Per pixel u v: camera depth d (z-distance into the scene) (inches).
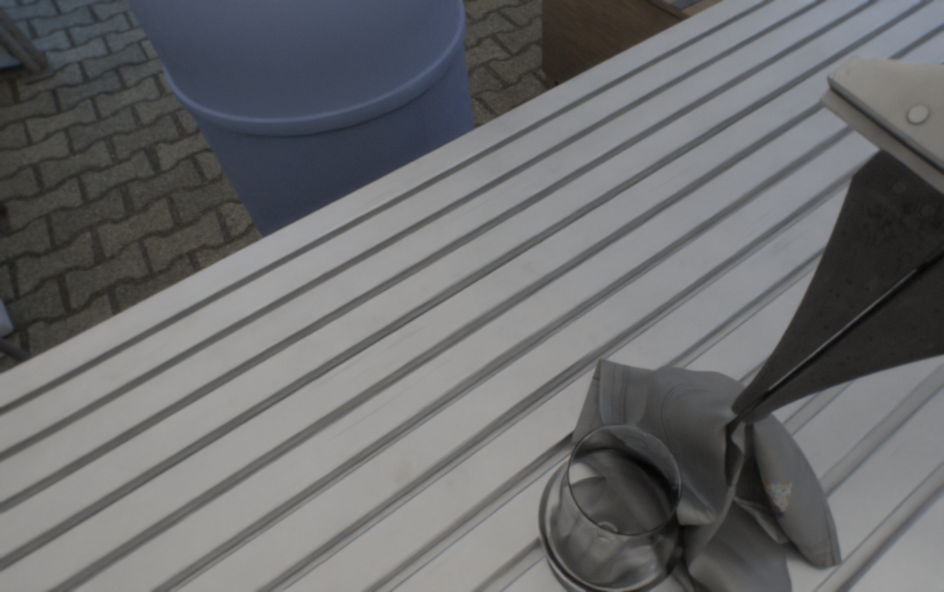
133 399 16.23
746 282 17.12
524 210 19.34
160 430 15.63
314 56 29.11
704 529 11.44
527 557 13.69
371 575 13.24
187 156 76.86
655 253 18.01
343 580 13.22
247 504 14.35
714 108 21.63
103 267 66.52
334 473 14.92
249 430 15.47
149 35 30.80
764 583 11.68
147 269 66.00
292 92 30.40
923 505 13.64
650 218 19.40
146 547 13.91
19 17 99.27
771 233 18.71
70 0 102.34
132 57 91.29
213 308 17.85
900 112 7.74
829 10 24.80
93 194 73.66
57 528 14.52
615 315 16.76
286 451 15.57
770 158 19.96
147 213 71.04
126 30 96.24
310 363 16.51
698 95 22.11
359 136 33.40
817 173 19.42
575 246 18.32
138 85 86.98
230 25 27.62
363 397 16.17
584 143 21.01
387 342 16.74
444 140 37.88
